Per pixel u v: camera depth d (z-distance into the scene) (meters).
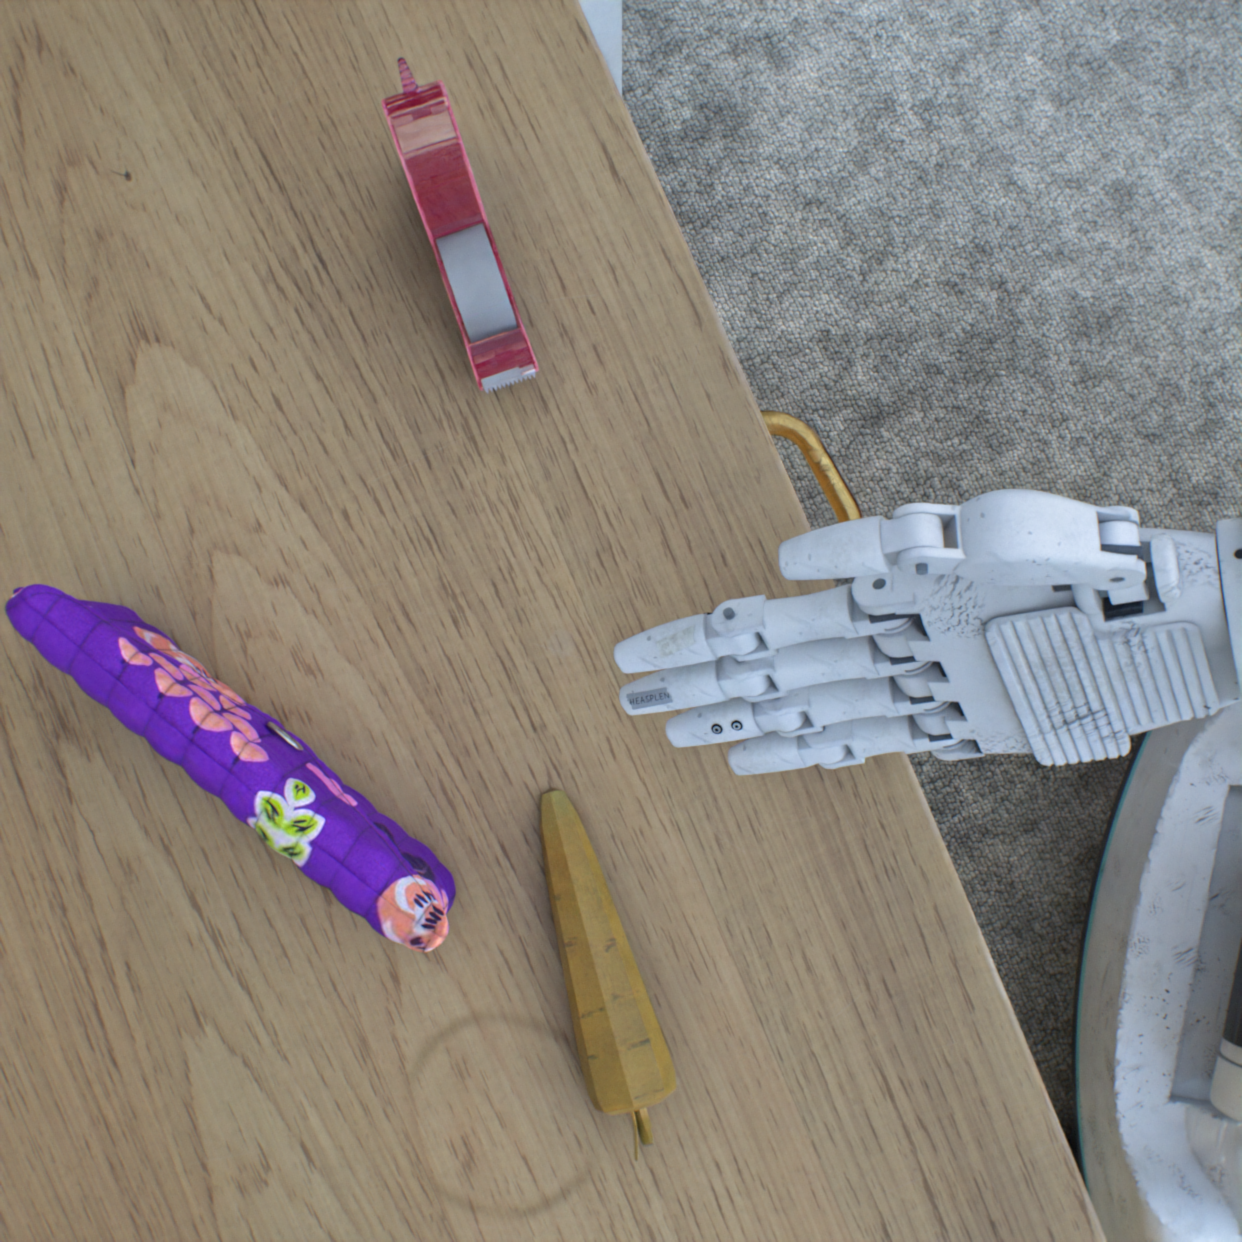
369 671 0.665
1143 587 0.453
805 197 1.519
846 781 0.663
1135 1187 1.121
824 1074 0.657
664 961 0.659
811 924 0.660
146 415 0.670
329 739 0.663
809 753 0.549
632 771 0.663
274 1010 0.657
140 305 0.672
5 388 0.670
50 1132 0.654
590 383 0.671
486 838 0.661
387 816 0.662
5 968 0.657
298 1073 0.656
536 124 0.677
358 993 0.658
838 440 1.507
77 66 0.678
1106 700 0.489
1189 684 0.479
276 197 0.675
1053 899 1.486
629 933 0.660
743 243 1.516
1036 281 1.516
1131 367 1.512
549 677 0.665
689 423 0.671
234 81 0.678
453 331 0.672
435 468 0.669
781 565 0.444
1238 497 1.506
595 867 0.647
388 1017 0.657
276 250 0.674
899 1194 0.654
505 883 0.660
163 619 0.665
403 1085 0.656
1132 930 1.166
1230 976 1.184
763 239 1.517
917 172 1.521
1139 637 0.467
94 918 0.659
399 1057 0.656
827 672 0.514
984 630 0.476
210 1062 0.656
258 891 0.660
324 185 0.675
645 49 1.526
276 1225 0.652
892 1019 0.658
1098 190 1.521
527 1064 0.656
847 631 0.498
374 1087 0.656
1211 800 1.169
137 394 0.670
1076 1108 1.260
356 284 0.673
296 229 0.674
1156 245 1.519
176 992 0.657
